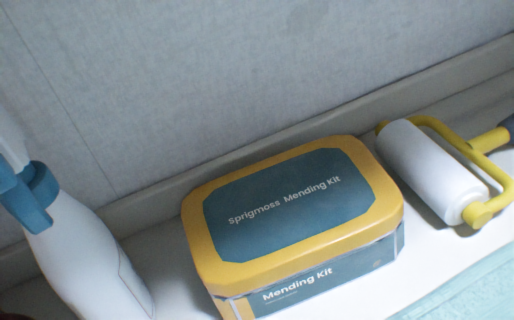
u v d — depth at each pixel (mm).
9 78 348
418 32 456
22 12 325
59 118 380
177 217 468
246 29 391
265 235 356
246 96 430
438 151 403
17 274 441
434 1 441
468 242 383
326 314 366
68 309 419
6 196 258
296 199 374
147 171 441
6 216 416
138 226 459
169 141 430
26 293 442
